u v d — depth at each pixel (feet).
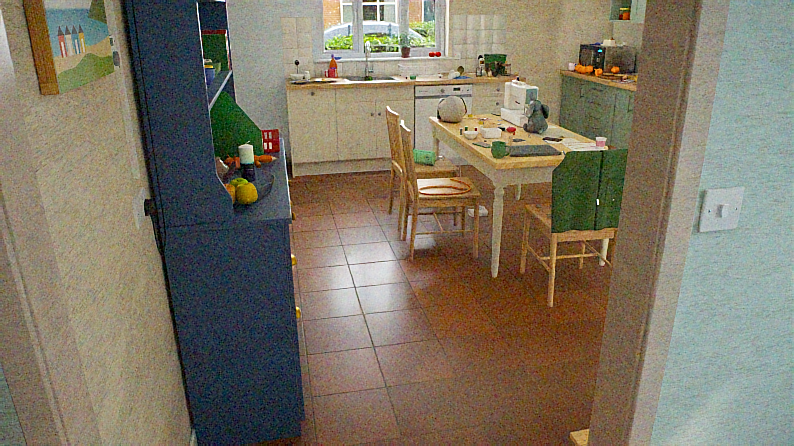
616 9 19.353
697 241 3.540
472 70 20.601
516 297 10.957
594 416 4.363
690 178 3.308
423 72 19.371
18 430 3.025
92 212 4.158
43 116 3.393
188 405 7.105
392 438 7.397
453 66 20.408
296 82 17.914
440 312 10.451
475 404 8.019
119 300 4.640
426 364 8.936
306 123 18.237
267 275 6.577
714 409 4.111
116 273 4.622
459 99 14.317
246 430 7.245
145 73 5.577
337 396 8.213
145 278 5.550
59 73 3.384
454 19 19.843
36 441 3.016
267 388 7.095
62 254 3.527
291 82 18.337
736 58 3.157
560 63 21.221
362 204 16.163
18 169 2.763
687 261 3.578
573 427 7.542
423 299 10.920
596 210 9.883
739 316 3.841
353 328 9.957
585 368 8.779
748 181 3.466
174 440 6.146
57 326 3.079
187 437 6.852
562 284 11.444
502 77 19.127
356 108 18.380
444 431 7.516
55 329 3.048
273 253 6.500
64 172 3.669
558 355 9.120
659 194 3.395
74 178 3.842
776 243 3.688
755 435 4.319
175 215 6.122
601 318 10.181
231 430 7.199
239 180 6.879
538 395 8.185
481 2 19.852
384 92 18.415
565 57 21.181
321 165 19.001
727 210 3.449
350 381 8.543
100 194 4.376
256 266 6.511
